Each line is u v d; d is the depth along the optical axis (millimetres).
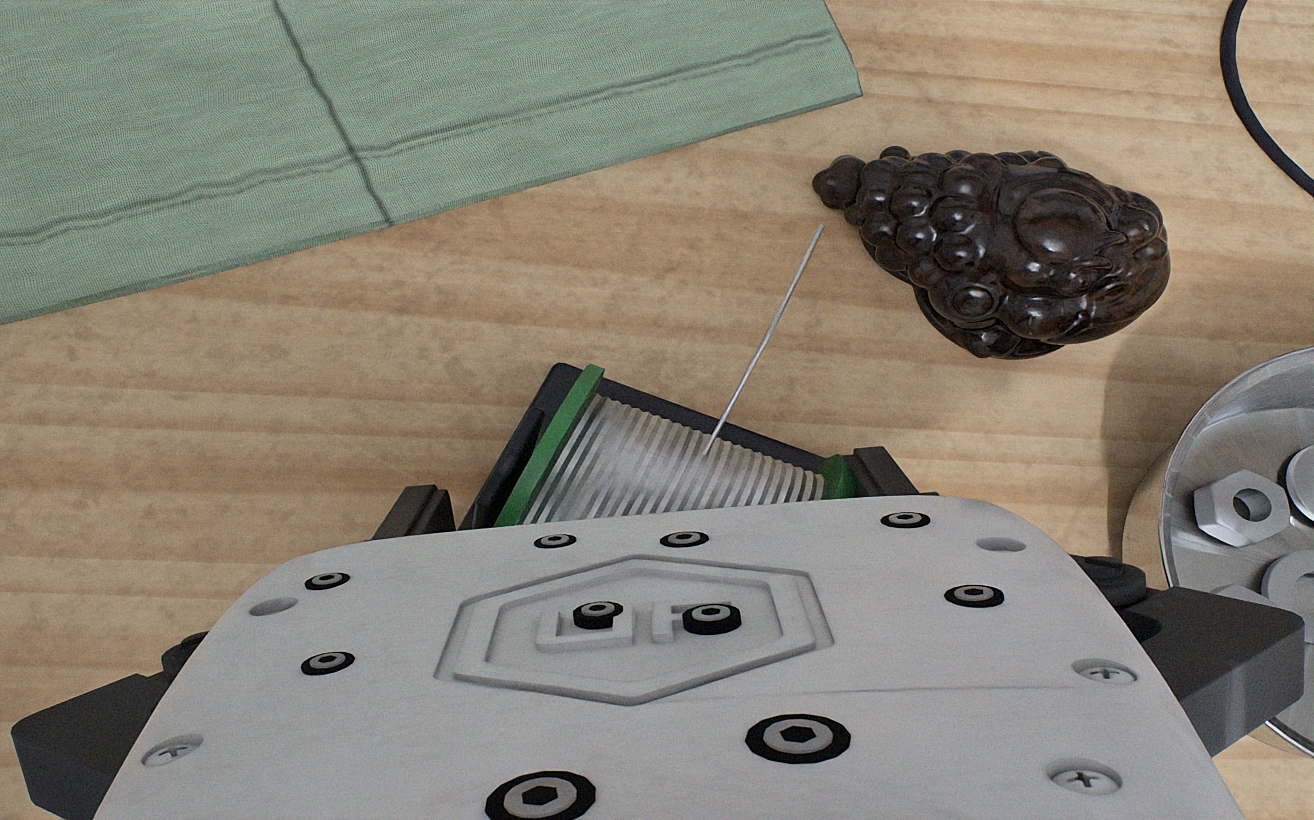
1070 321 296
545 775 104
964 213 289
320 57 308
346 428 282
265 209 293
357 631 141
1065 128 339
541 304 299
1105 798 98
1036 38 348
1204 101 349
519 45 317
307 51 308
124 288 282
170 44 304
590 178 313
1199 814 97
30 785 169
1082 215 284
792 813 96
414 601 148
